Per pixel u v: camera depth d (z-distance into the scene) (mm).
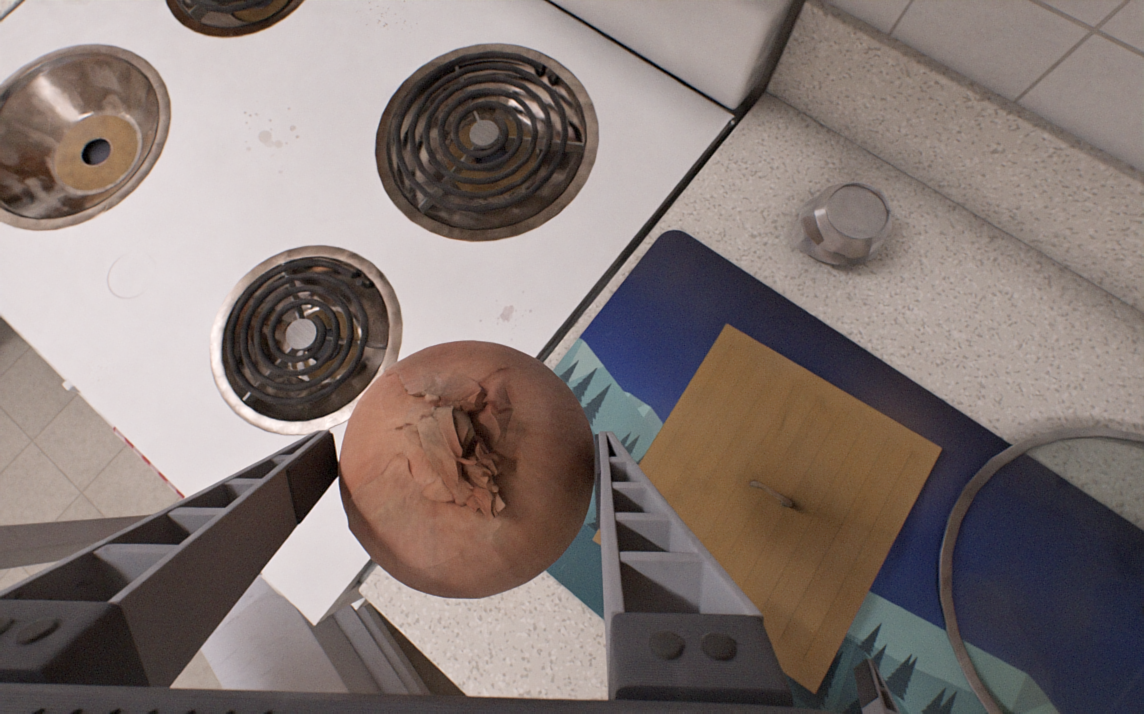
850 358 456
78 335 509
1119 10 318
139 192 542
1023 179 427
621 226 501
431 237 511
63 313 516
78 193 585
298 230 521
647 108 529
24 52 593
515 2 569
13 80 584
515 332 484
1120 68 340
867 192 447
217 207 533
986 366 452
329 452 145
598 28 548
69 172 592
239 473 122
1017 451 421
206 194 537
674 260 487
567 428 136
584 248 499
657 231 498
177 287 515
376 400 137
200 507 113
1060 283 464
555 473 129
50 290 522
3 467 1441
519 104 528
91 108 608
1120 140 372
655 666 68
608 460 126
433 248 508
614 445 135
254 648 1060
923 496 428
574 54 549
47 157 597
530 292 492
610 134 525
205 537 99
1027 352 452
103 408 491
